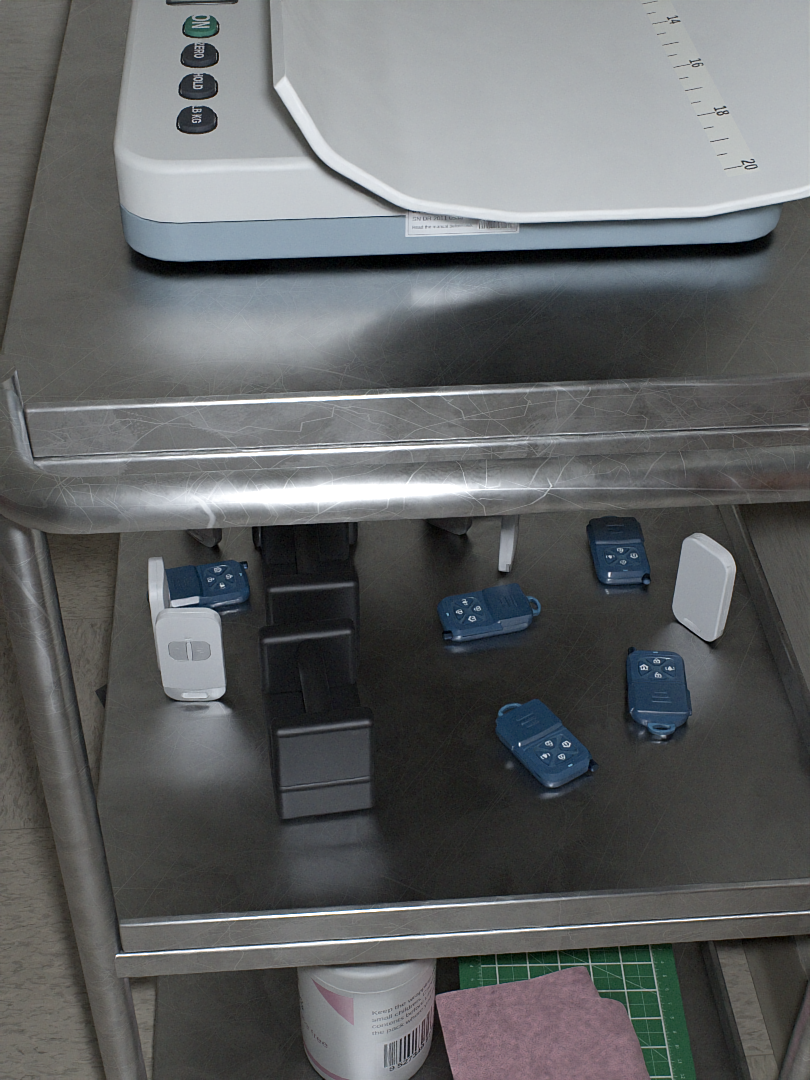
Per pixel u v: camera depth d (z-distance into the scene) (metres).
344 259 0.768
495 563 1.123
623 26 0.782
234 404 0.636
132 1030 0.924
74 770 0.767
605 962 1.275
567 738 0.983
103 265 0.762
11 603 0.692
